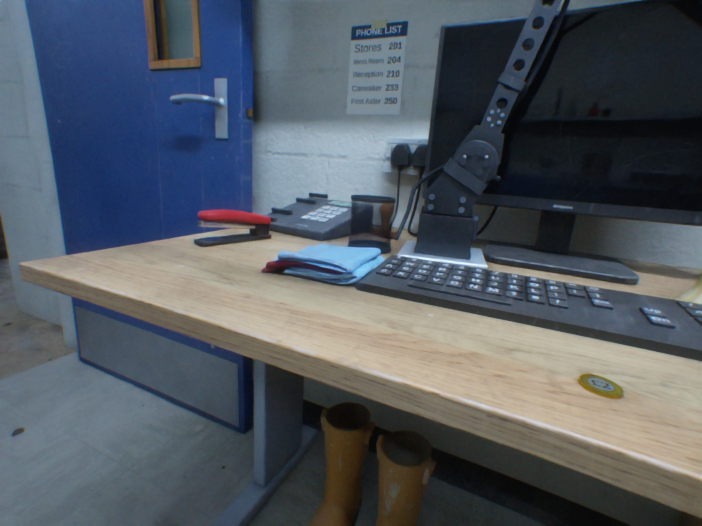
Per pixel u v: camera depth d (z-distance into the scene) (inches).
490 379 10.80
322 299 16.30
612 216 24.45
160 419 48.94
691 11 21.13
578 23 23.23
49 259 19.32
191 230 43.61
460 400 9.78
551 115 24.74
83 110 47.72
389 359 11.55
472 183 21.79
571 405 9.83
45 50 48.40
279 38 40.09
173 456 43.13
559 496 36.86
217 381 46.88
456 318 15.21
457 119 27.32
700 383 11.54
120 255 20.94
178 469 41.41
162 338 50.06
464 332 13.91
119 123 45.32
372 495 39.78
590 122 23.92
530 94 25.02
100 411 49.79
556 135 24.85
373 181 38.71
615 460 8.43
